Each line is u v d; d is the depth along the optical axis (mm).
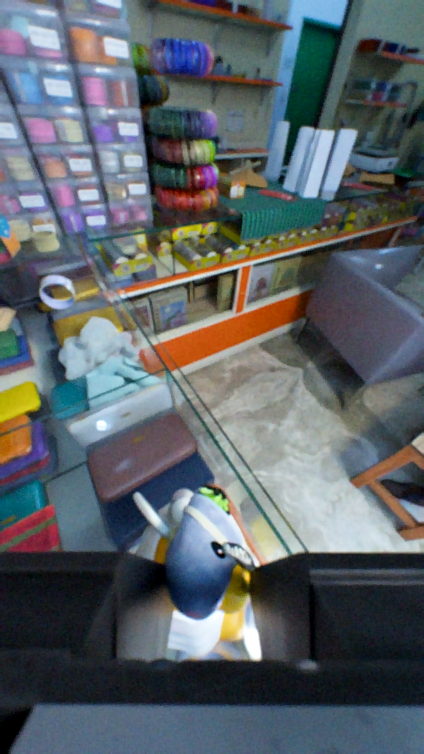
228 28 1951
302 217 1216
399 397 1661
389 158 1745
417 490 1249
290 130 4589
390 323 1131
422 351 1177
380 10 2428
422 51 2952
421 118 3587
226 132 2430
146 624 62
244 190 1287
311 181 1212
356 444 1418
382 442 1435
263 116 2510
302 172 1271
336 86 2737
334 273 1403
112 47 613
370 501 1220
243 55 2109
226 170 2664
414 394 1685
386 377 1300
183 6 1635
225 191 1176
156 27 1756
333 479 1281
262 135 2628
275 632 66
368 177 1579
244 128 2491
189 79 2030
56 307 544
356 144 3352
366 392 1675
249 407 1546
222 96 2222
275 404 1571
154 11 1704
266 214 1093
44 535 275
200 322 1477
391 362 1180
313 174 1192
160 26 1762
